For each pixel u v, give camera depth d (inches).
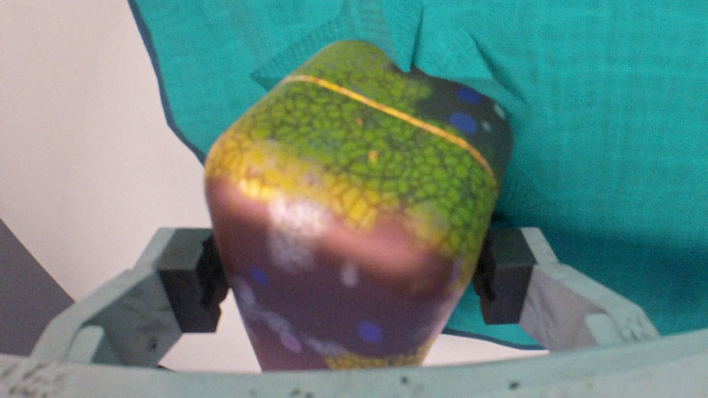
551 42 3.15
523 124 3.80
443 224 2.41
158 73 3.57
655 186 4.14
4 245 39.09
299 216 2.12
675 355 2.41
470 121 3.05
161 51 3.38
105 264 8.10
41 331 47.29
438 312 2.71
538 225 4.65
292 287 2.54
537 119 3.65
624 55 3.18
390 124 2.64
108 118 4.20
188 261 2.43
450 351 7.40
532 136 3.75
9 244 40.30
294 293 2.60
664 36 3.03
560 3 2.92
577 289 3.29
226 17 3.13
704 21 2.90
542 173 4.09
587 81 3.40
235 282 2.68
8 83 3.63
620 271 5.14
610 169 4.07
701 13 2.86
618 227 4.61
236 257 2.40
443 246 2.40
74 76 3.61
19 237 9.21
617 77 3.34
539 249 3.71
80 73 3.58
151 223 6.02
